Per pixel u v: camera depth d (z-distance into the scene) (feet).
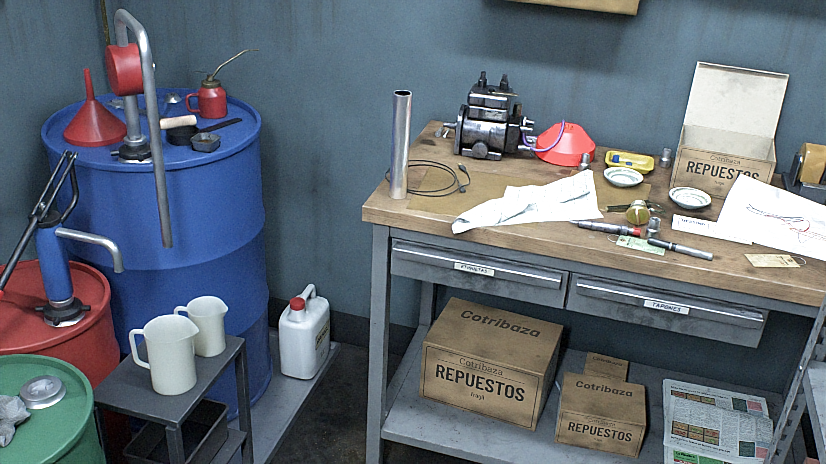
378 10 7.177
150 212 6.498
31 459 4.898
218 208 6.789
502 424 7.132
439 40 7.144
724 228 5.852
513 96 7.190
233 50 7.785
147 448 6.703
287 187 8.353
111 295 6.930
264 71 7.795
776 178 6.727
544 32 6.845
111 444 6.727
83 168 6.357
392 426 7.034
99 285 6.603
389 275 6.271
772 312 7.444
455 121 7.464
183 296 6.973
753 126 6.518
